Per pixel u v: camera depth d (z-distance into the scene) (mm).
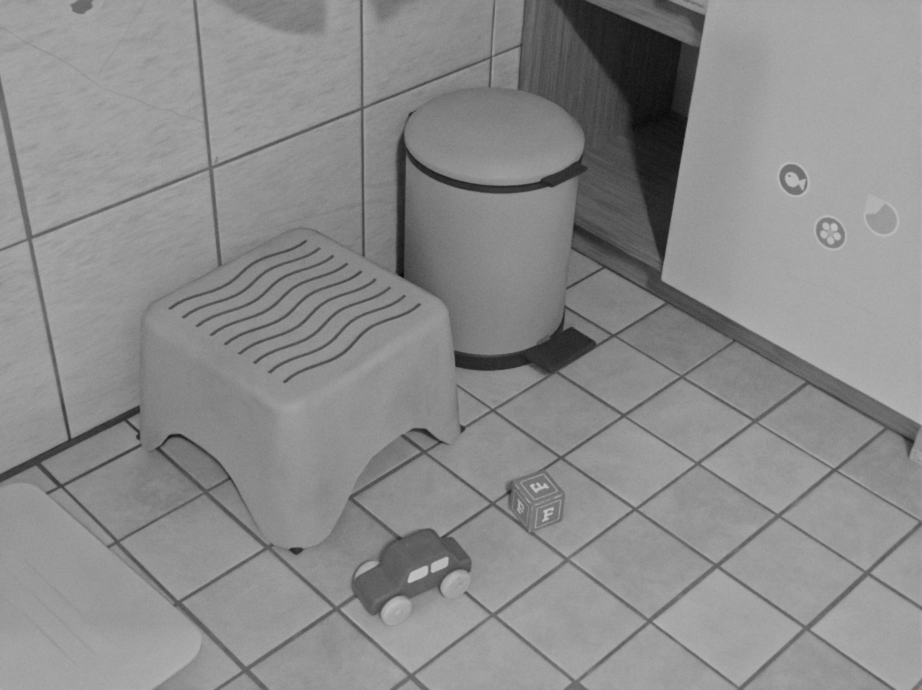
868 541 1298
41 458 1339
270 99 1330
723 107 1359
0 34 1086
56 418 1332
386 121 1469
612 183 1680
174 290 1362
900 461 1394
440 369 1308
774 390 1480
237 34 1260
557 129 1378
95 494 1307
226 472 1338
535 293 1436
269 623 1186
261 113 1330
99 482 1320
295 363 1213
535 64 1577
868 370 1364
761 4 1274
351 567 1243
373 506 1308
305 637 1174
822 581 1253
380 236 1558
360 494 1321
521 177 1329
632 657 1172
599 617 1206
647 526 1302
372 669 1149
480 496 1326
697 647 1184
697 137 1402
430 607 1208
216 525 1279
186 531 1271
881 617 1221
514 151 1338
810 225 1341
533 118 1380
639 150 1751
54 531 1234
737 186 1389
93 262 1269
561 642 1181
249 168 1355
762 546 1286
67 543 1222
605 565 1258
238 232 1388
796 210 1346
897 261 1282
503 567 1250
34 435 1322
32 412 1306
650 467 1370
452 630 1187
